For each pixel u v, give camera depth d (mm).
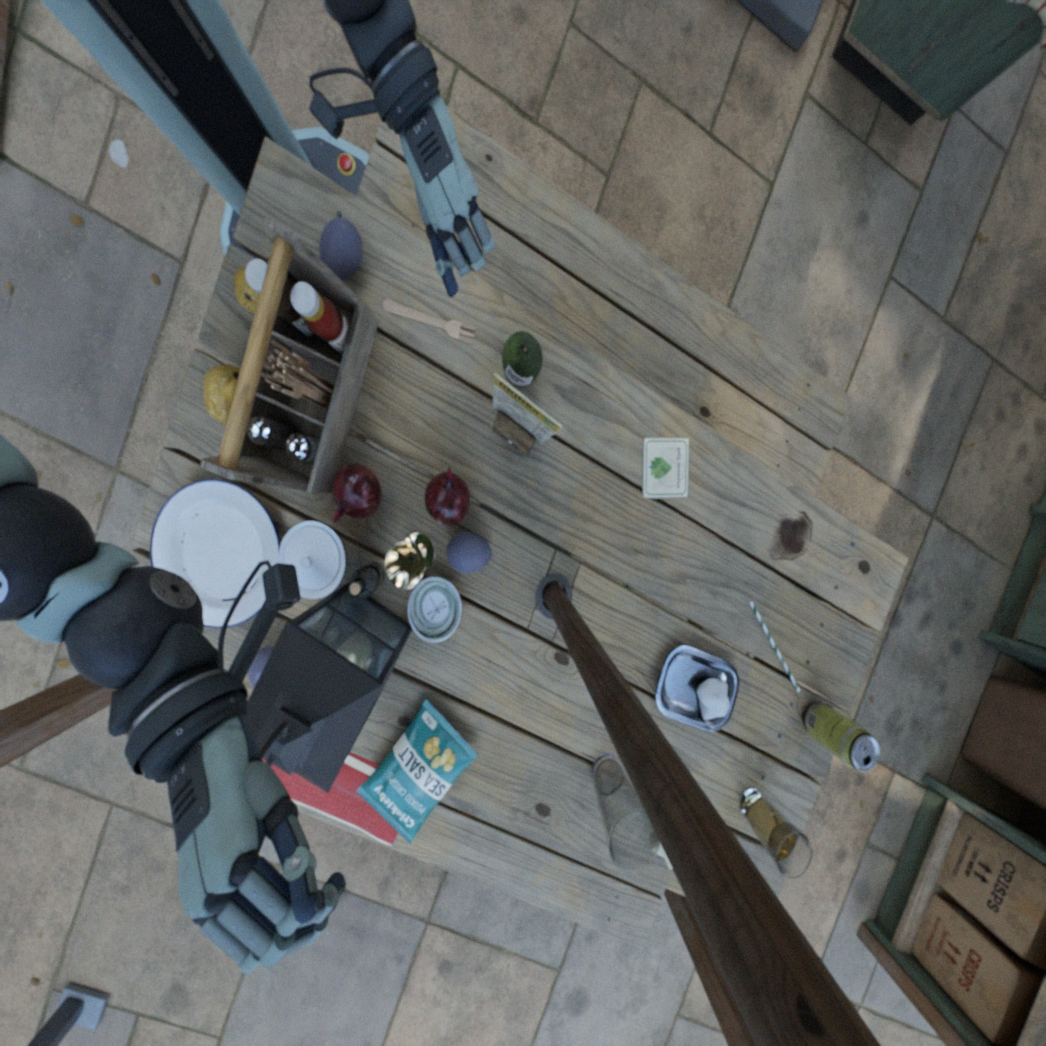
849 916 1782
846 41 1414
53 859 1344
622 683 360
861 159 1516
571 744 757
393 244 650
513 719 739
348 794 984
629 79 1388
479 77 1326
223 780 241
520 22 1328
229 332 630
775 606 789
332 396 581
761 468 762
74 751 1326
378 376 663
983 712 1753
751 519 768
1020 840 1449
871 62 1405
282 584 287
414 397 672
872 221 1543
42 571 230
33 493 237
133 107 1210
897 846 1786
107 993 1400
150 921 1400
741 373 1058
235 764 248
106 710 1328
